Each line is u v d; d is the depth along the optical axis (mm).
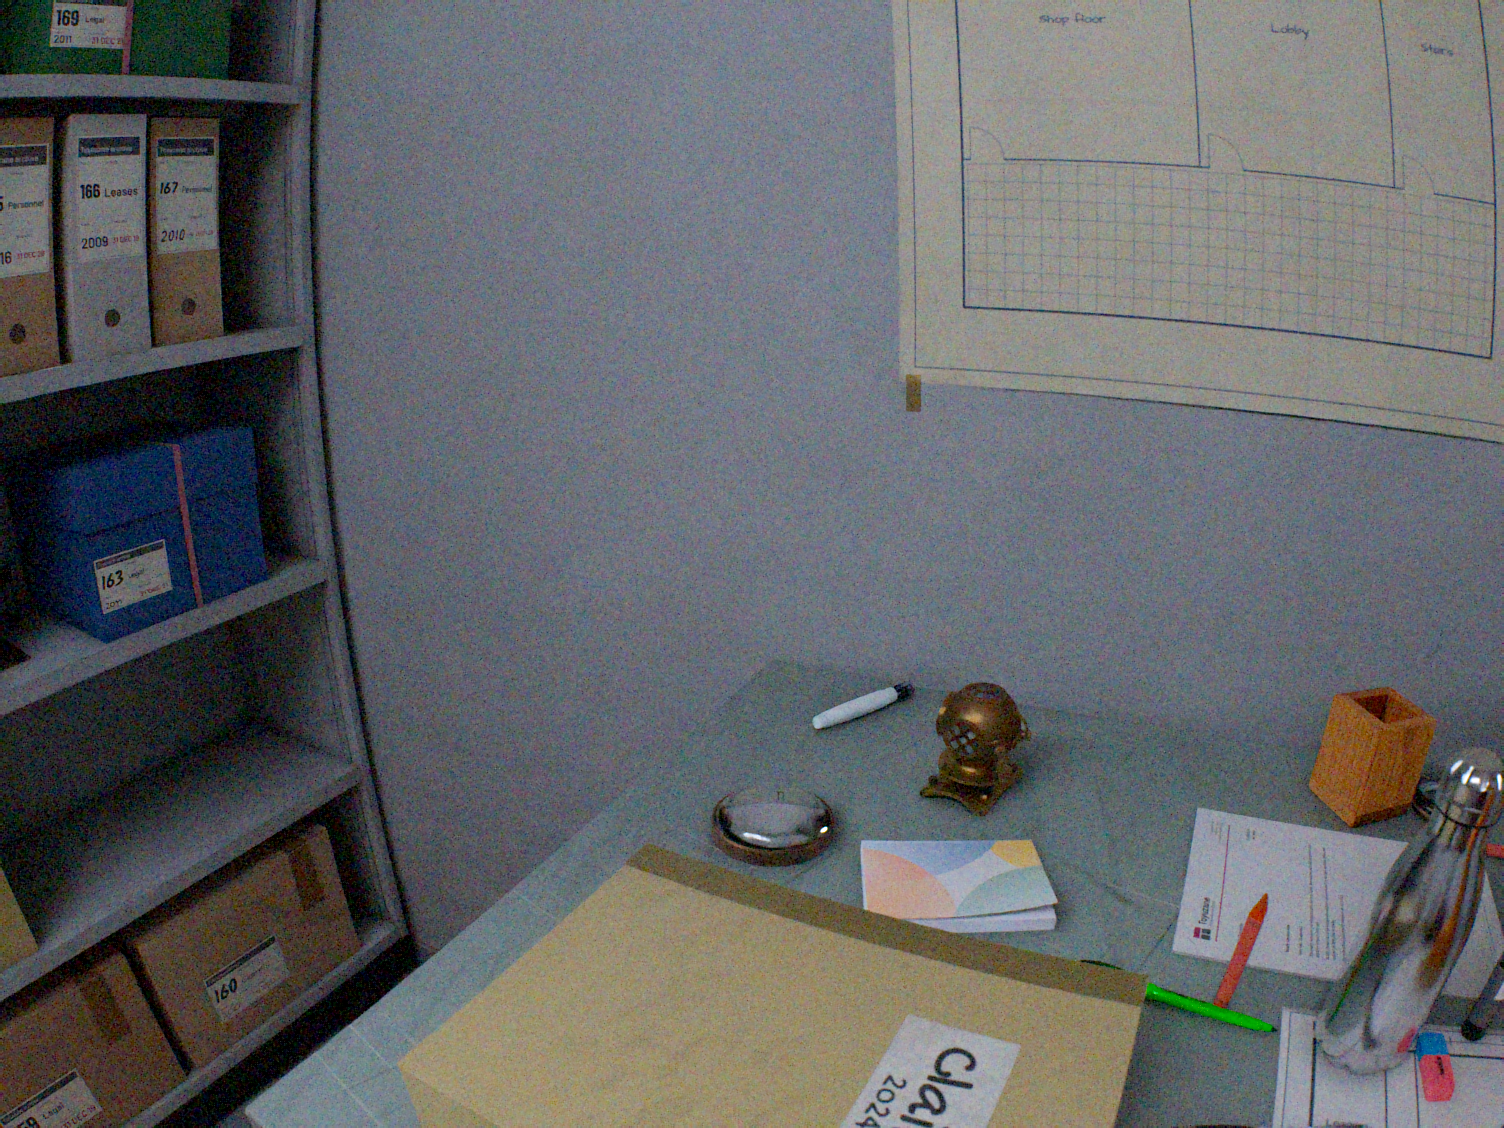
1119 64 745
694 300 1021
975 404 914
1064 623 931
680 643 1156
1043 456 896
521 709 1317
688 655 1156
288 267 1252
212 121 1075
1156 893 628
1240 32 680
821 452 1004
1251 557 823
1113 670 919
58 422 1182
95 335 966
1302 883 607
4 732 1125
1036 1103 373
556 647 1251
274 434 1360
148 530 1082
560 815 1345
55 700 1218
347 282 1256
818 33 870
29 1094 853
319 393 1342
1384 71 624
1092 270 819
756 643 1106
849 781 815
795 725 920
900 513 982
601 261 1059
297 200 1210
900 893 635
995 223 849
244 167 1250
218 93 1030
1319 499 776
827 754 863
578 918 525
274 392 1335
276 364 1316
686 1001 458
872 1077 400
